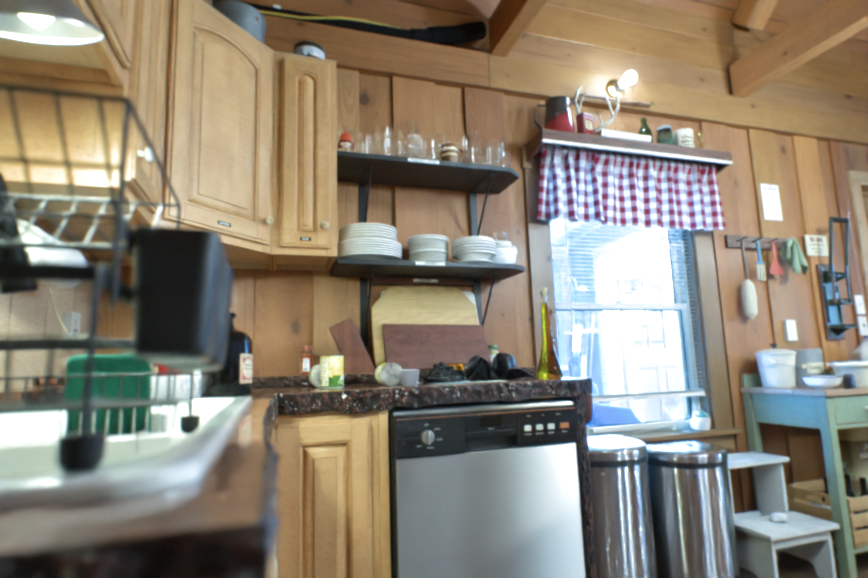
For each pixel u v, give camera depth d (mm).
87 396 296
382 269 1974
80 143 1057
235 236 1586
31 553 198
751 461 2327
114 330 1836
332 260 1870
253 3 2229
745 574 2282
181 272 362
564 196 2425
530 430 1553
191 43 1498
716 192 2683
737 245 2786
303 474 1370
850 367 2427
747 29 3091
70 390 651
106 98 351
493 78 2437
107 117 1080
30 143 1029
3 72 1032
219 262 395
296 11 2189
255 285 2009
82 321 1701
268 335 1997
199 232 369
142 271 355
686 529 2057
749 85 2821
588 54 2678
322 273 2080
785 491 2380
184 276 362
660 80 2810
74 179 1044
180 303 358
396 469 1421
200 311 363
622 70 2735
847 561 2163
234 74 1634
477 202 2348
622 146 2444
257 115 1712
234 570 213
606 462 1880
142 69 1163
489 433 1514
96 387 660
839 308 2955
